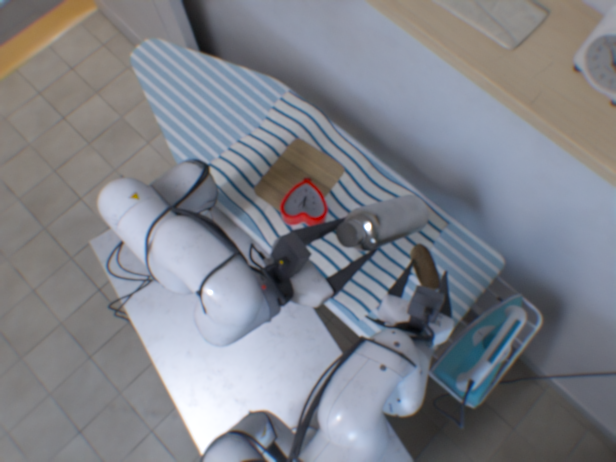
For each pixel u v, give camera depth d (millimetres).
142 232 629
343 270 705
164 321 1147
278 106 1258
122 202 641
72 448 1824
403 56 1073
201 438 1065
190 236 583
